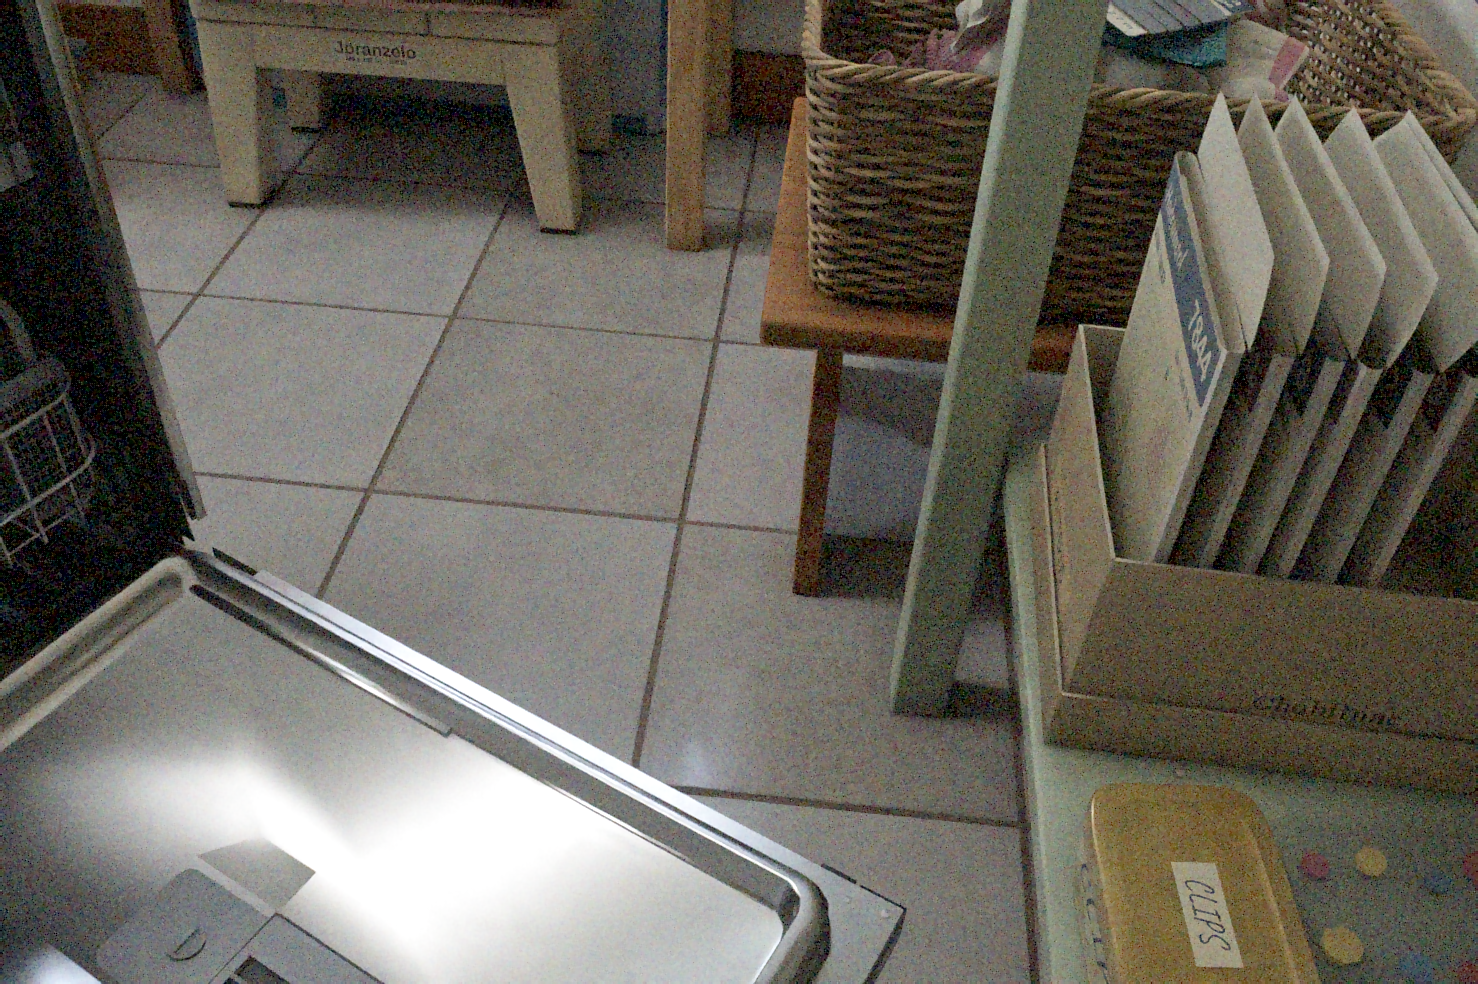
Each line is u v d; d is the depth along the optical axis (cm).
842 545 99.6
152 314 118.8
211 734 66.4
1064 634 57.8
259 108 127.1
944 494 74.1
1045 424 112.6
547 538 98.6
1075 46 56.4
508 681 87.7
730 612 93.6
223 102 126.1
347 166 142.2
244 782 64.3
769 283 81.1
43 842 61.0
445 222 133.9
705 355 117.9
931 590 79.3
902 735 85.9
